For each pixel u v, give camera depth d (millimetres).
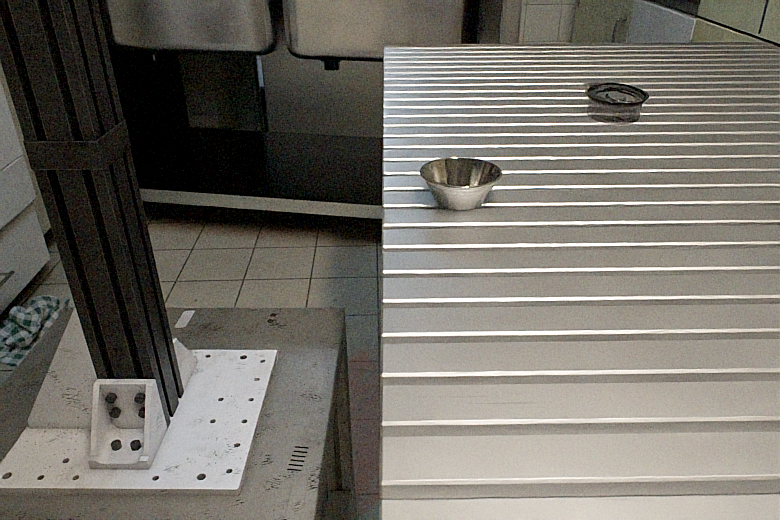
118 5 1899
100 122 538
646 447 313
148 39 1934
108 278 593
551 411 335
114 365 644
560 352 379
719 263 471
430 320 409
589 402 341
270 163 2235
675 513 279
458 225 532
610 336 399
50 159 533
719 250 489
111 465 636
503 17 1568
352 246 2068
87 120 518
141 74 2395
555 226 534
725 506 282
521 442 316
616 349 381
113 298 604
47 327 1653
